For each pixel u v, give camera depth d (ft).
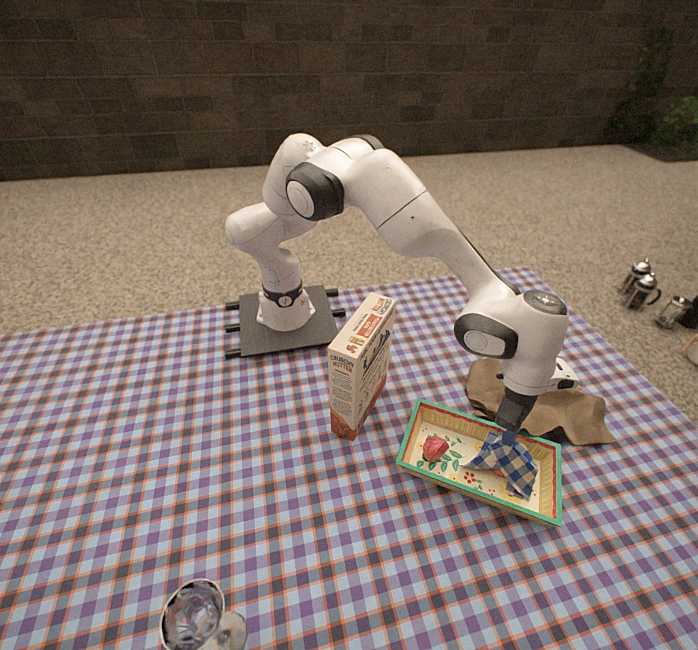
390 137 14.714
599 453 2.941
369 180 1.960
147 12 10.631
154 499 2.578
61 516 2.479
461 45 13.205
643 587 2.280
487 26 13.017
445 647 2.043
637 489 2.734
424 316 4.116
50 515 2.482
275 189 2.535
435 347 3.762
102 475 2.692
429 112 14.456
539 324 1.927
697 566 2.374
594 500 2.665
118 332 3.791
